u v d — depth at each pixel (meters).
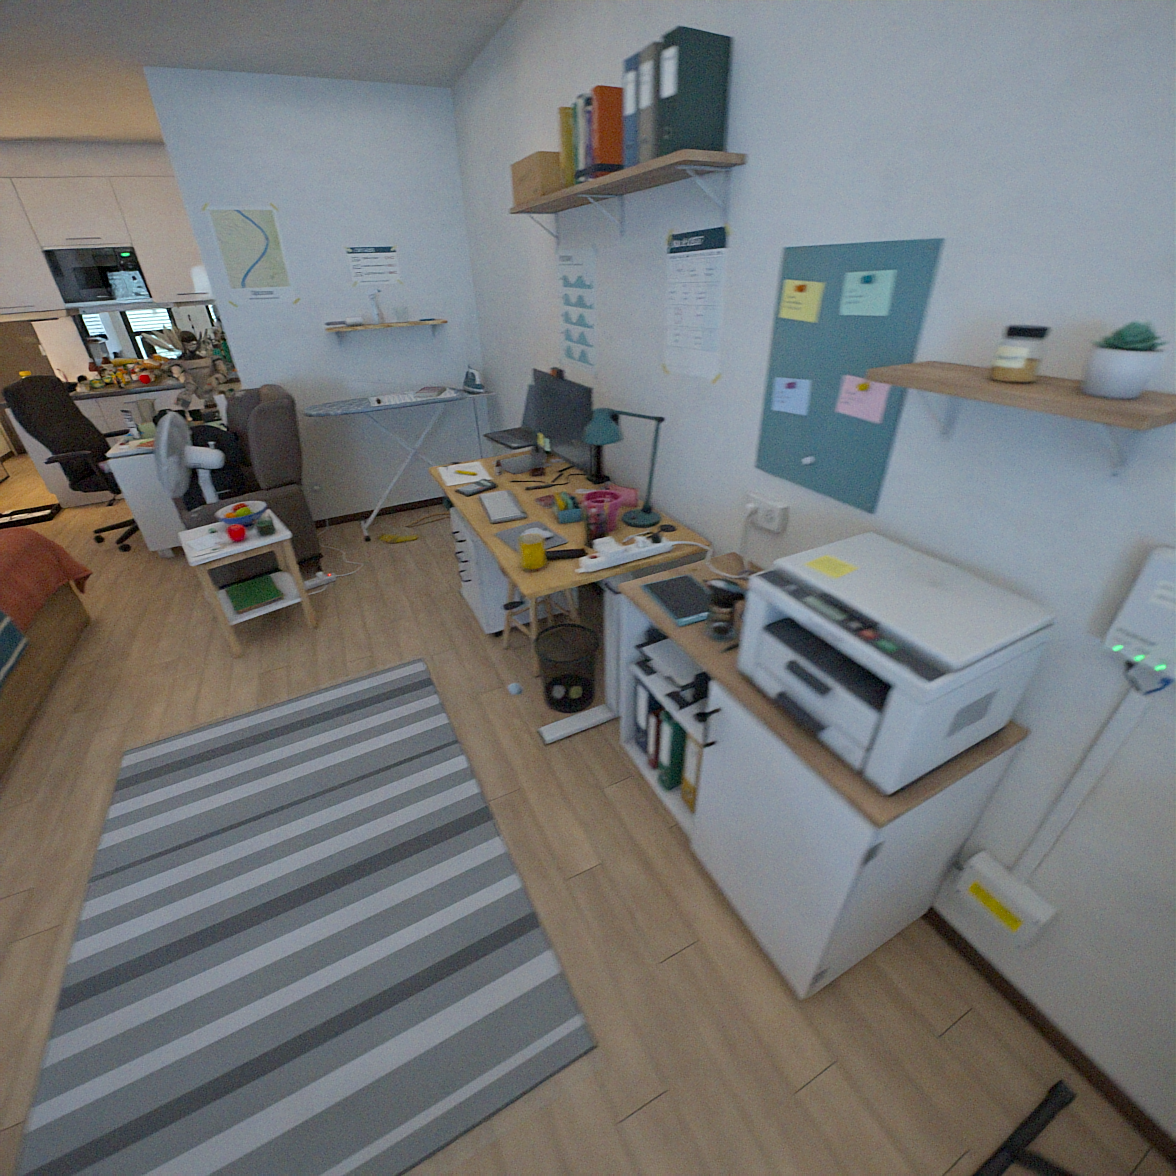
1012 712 1.119
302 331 3.359
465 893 1.558
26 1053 1.235
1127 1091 1.072
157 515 3.401
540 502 2.212
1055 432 0.933
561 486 2.398
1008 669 0.926
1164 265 0.758
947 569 1.079
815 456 1.411
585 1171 1.056
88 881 1.609
